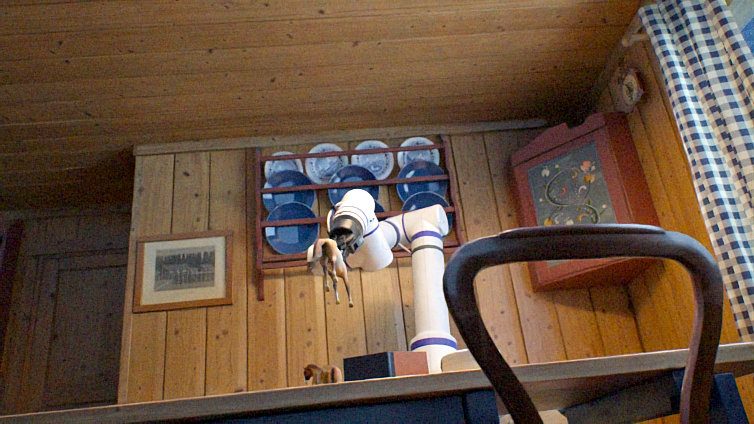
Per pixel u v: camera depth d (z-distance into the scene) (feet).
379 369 4.253
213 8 7.464
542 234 3.125
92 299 11.223
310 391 3.843
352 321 8.988
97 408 3.759
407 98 9.640
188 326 8.880
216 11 7.515
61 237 11.627
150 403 3.782
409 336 8.926
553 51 8.944
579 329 9.060
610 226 3.209
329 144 9.943
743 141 5.738
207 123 9.720
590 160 8.897
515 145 10.368
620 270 8.611
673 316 8.089
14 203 11.517
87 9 7.274
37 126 9.335
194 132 9.922
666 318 8.268
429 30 8.224
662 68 6.853
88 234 11.670
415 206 9.616
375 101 9.633
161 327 8.869
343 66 8.736
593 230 3.177
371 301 9.124
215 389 8.525
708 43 6.228
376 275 9.297
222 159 10.050
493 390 3.980
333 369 5.491
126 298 8.995
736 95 5.953
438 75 9.166
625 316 9.167
